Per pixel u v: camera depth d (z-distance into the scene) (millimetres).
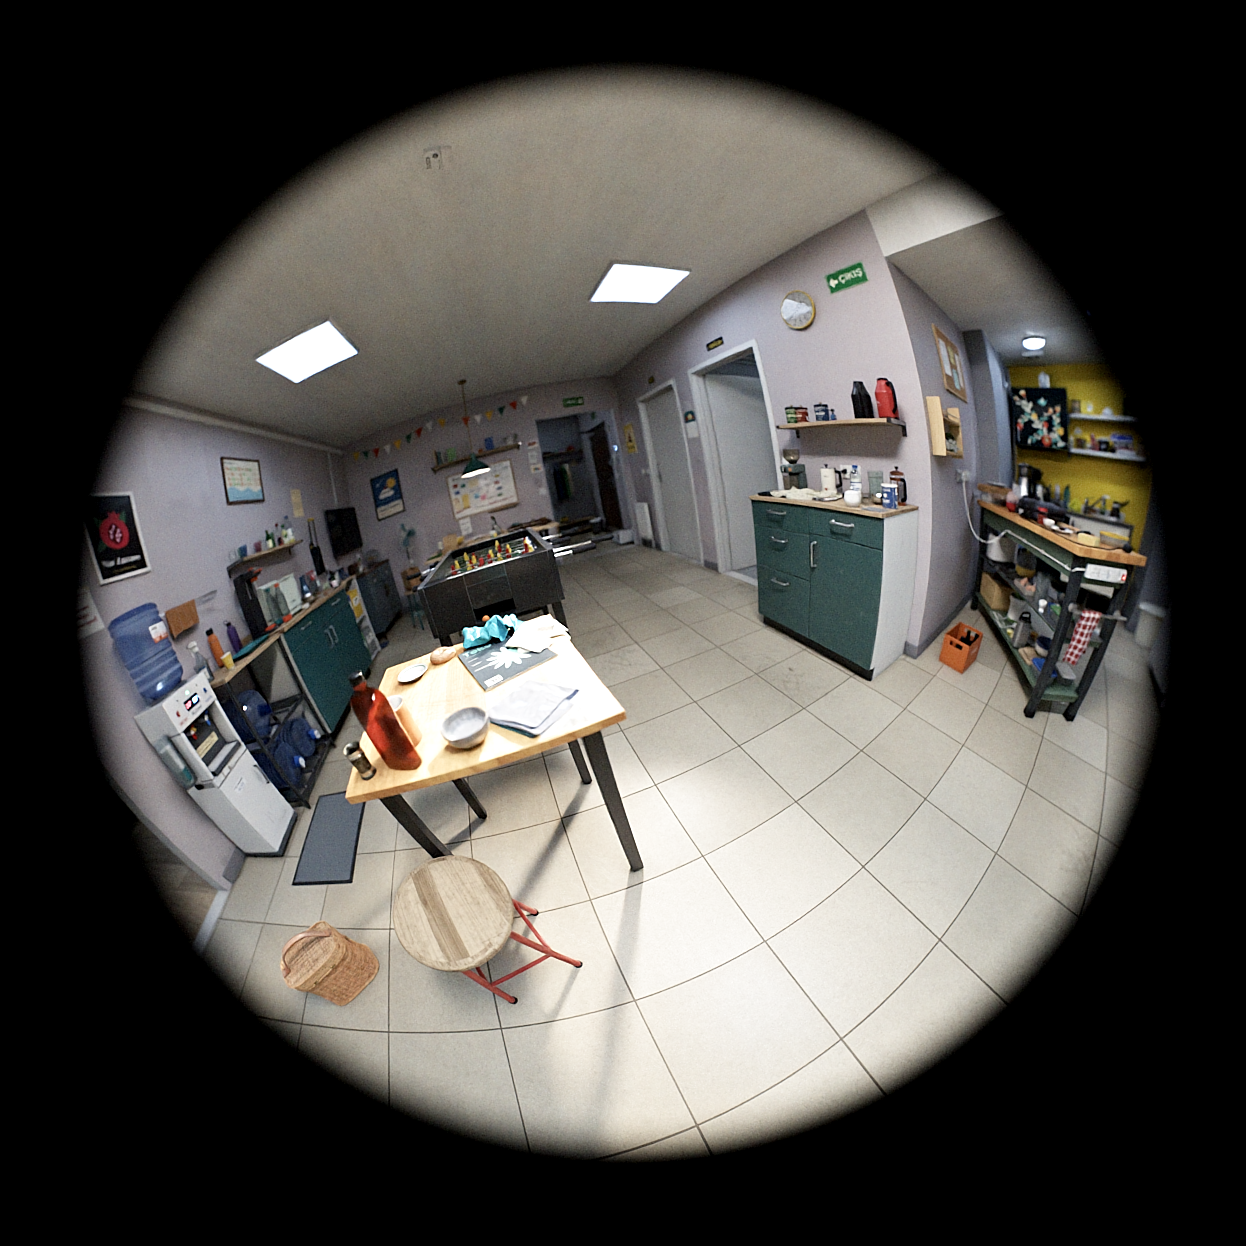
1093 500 902
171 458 587
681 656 2226
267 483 1683
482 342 2253
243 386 908
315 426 2229
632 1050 340
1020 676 1022
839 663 1767
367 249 616
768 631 2296
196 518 869
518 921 765
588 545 1763
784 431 2105
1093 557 420
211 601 1014
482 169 442
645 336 2944
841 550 1509
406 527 3926
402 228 599
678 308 2254
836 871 731
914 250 560
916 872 579
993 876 390
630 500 5134
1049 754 572
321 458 2730
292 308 667
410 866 936
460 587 1507
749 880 818
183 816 427
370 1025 275
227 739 788
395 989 423
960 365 1132
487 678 830
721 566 3545
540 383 4087
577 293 1795
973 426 1365
